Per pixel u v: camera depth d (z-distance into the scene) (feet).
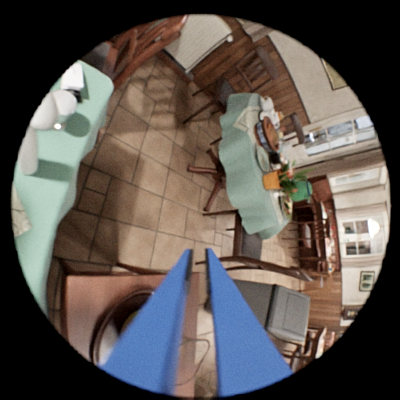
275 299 3.865
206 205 5.503
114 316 1.169
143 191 4.051
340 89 5.369
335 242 13.155
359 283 10.938
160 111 4.815
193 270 4.844
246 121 3.298
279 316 3.602
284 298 3.854
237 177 3.369
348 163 8.873
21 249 0.732
